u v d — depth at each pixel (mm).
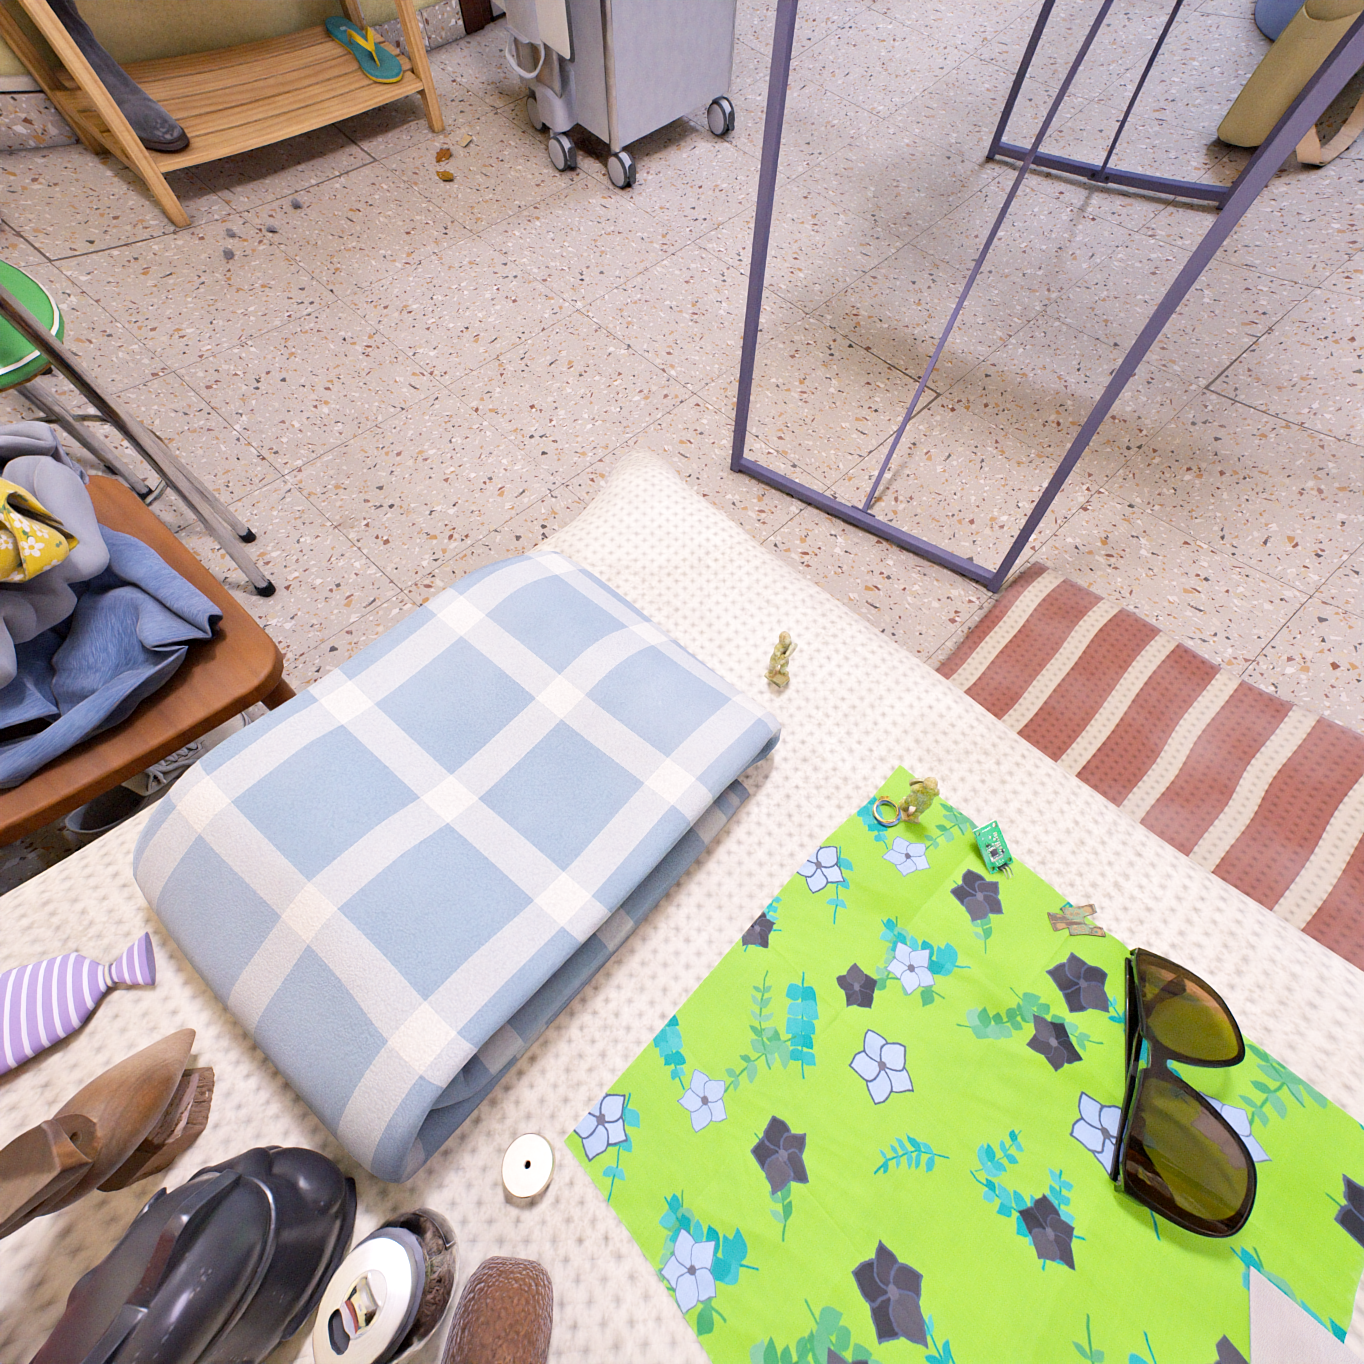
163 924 553
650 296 1975
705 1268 499
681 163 2273
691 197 2193
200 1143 531
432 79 2222
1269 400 1799
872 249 2088
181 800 542
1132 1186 512
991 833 626
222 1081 546
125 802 1251
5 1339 501
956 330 1927
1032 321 1946
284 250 2011
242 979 516
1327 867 1263
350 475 1644
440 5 2462
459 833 540
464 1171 521
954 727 692
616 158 2147
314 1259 469
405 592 1497
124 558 882
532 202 2160
